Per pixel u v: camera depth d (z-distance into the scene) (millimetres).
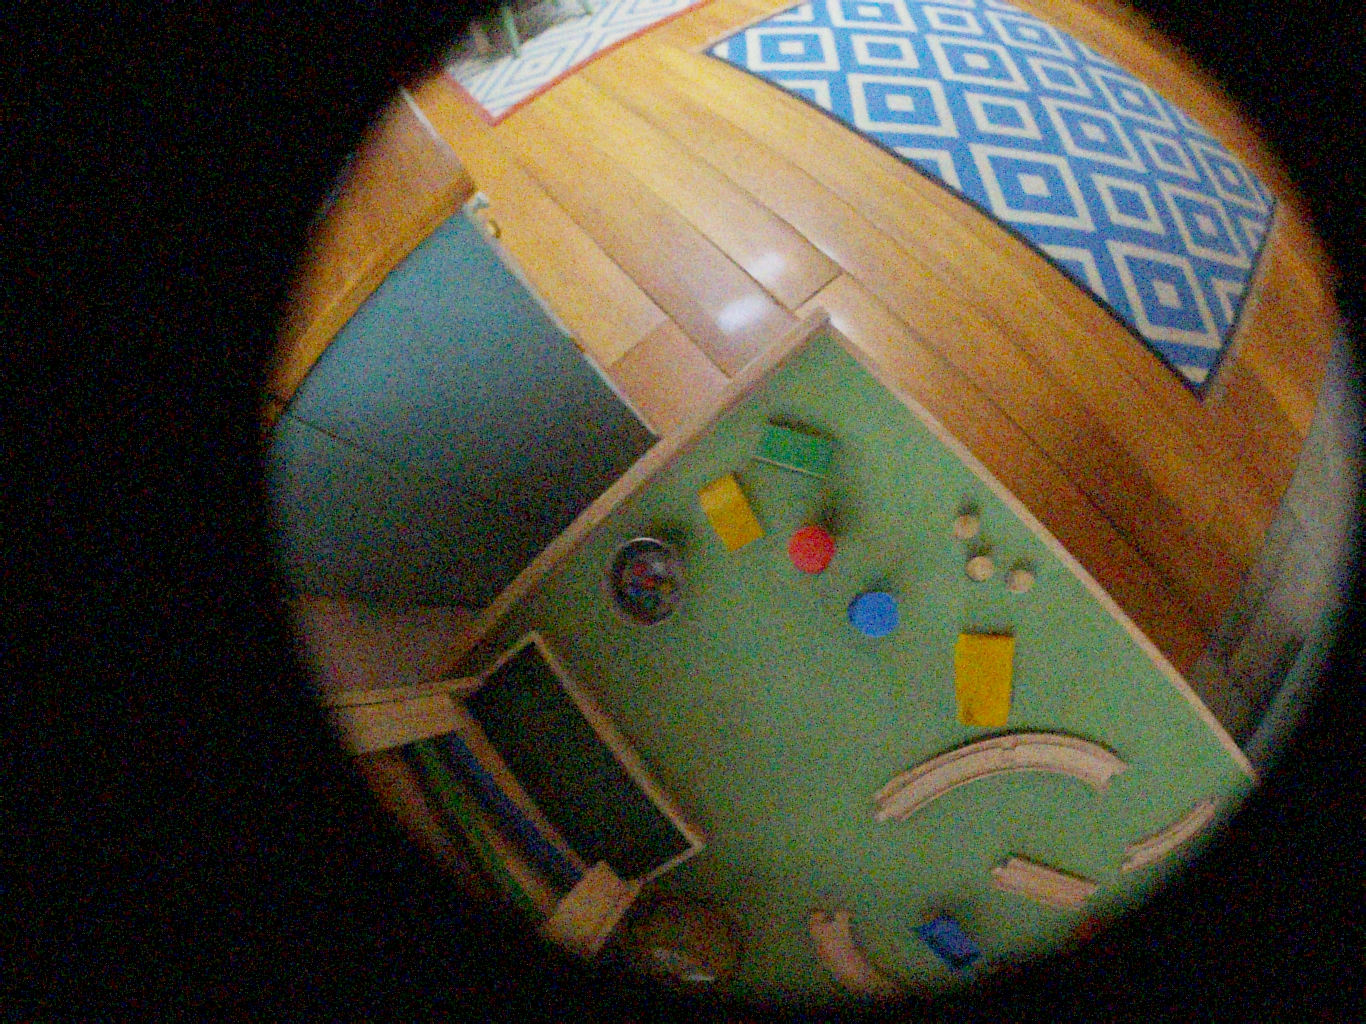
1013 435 1154
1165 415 1170
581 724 476
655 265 1269
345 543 437
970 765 464
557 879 350
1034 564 529
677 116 1427
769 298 1241
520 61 1581
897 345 1209
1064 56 1569
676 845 443
